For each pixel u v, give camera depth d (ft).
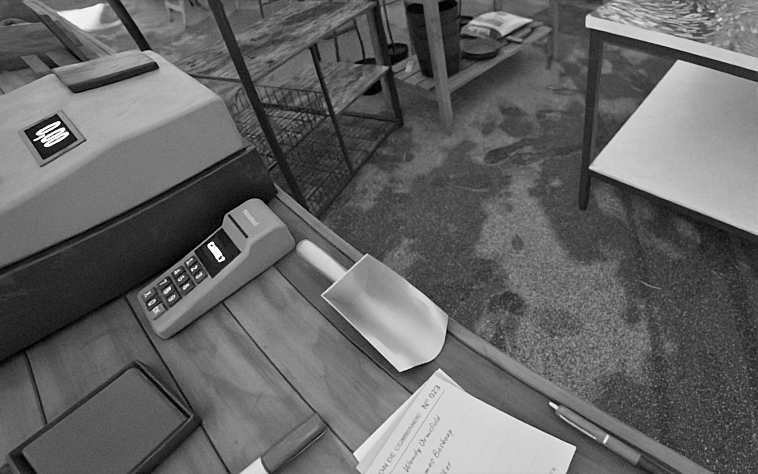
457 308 4.037
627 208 5.200
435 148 6.241
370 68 6.008
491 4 11.941
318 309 1.358
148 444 0.956
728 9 4.010
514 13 11.241
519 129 6.645
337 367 1.187
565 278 4.350
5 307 1.123
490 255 4.607
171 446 0.967
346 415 1.068
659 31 3.422
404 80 6.477
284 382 1.133
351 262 1.536
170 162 1.372
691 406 3.179
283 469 0.949
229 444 0.991
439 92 6.074
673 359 3.549
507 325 3.889
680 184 4.455
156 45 10.346
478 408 1.088
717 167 4.683
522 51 9.122
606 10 3.850
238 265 1.364
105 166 1.211
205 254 1.390
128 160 1.257
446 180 5.648
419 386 1.153
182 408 1.017
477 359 1.234
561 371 3.497
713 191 4.351
